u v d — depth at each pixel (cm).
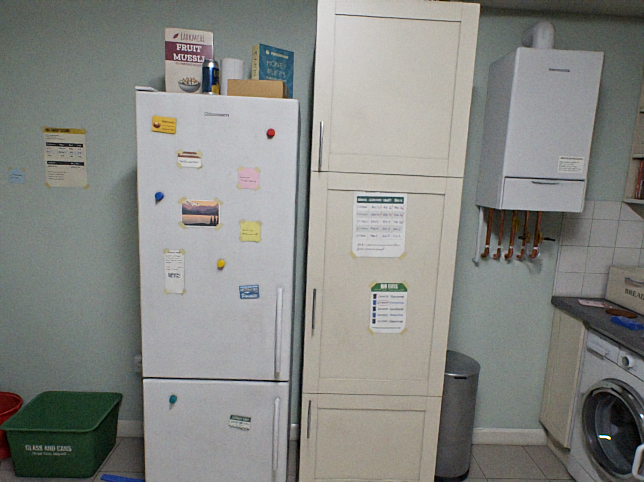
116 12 205.8
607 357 199.2
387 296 171.8
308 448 181.4
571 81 188.9
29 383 235.5
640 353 180.1
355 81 157.8
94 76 210.3
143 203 159.2
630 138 223.8
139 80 211.3
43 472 205.9
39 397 227.6
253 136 156.4
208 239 162.2
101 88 211.3
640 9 204.4
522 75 187.8
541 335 240.5
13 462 204.5
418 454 184.2
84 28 206.5
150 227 160.7
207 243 162.4
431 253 169.6
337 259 168.8
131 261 226.1
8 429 198.4
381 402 178.9
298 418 244.2
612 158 225.2
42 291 227.2
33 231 221.8
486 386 244.6
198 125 155.2
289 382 180.2
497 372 243.4
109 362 235.0
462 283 234.0
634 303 213.2
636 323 188.8
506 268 233.3
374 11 153.5
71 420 233.5
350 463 183.8
